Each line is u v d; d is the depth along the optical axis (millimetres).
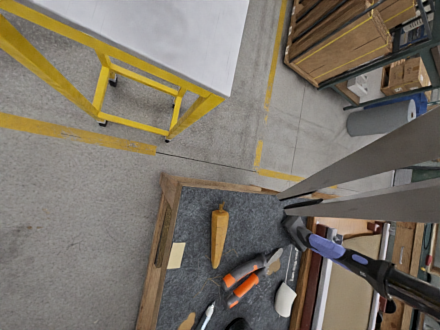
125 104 915
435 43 1083
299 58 1469
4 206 699
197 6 243
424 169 3139
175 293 250
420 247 1107
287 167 1668
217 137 1230
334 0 1171
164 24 221
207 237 273
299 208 110
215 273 285
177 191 269
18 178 717
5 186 698
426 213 57
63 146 790
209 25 255
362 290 561
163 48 222
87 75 822
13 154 706
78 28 183
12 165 706
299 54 1401
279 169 1607
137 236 983
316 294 384
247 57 1332
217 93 278
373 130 2066
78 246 840
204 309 278
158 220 891
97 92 687
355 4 1045
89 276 870
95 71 837
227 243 295
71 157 808
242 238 313
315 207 98
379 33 1112
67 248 817
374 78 2707
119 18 195
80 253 845
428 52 1164
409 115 1773
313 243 320
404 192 61
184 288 257
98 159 865
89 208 856
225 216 252
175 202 267
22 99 711
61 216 800
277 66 1515
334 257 284
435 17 1118
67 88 422
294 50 1448
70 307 834
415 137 55
